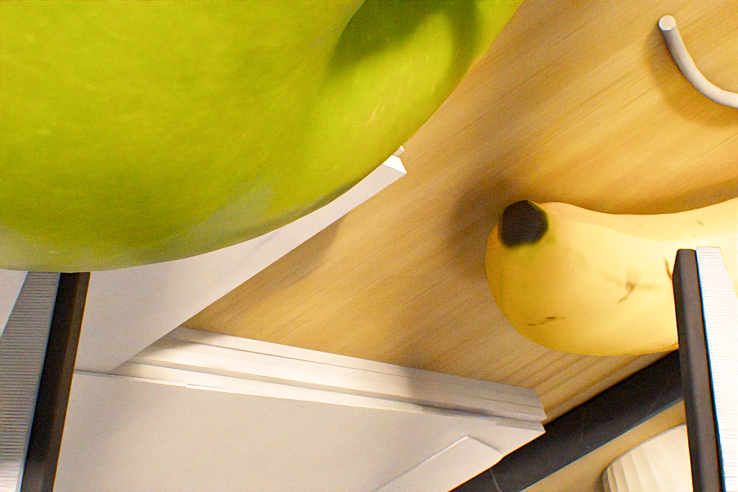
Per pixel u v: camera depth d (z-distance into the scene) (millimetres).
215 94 87
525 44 318
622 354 406
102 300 305
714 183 429
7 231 95
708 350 166
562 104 349
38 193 90
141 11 80
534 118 349
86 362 331
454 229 386
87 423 357
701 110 382
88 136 86
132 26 80
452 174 358
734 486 155
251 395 383
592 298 373
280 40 86
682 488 620
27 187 89
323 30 88
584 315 376
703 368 165
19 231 95
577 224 367
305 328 403
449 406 471
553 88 340
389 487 500
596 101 354
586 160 381
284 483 456
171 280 310
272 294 376
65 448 365
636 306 387
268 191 104
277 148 99
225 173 95
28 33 80
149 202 94
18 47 80
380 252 380
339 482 477
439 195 365
